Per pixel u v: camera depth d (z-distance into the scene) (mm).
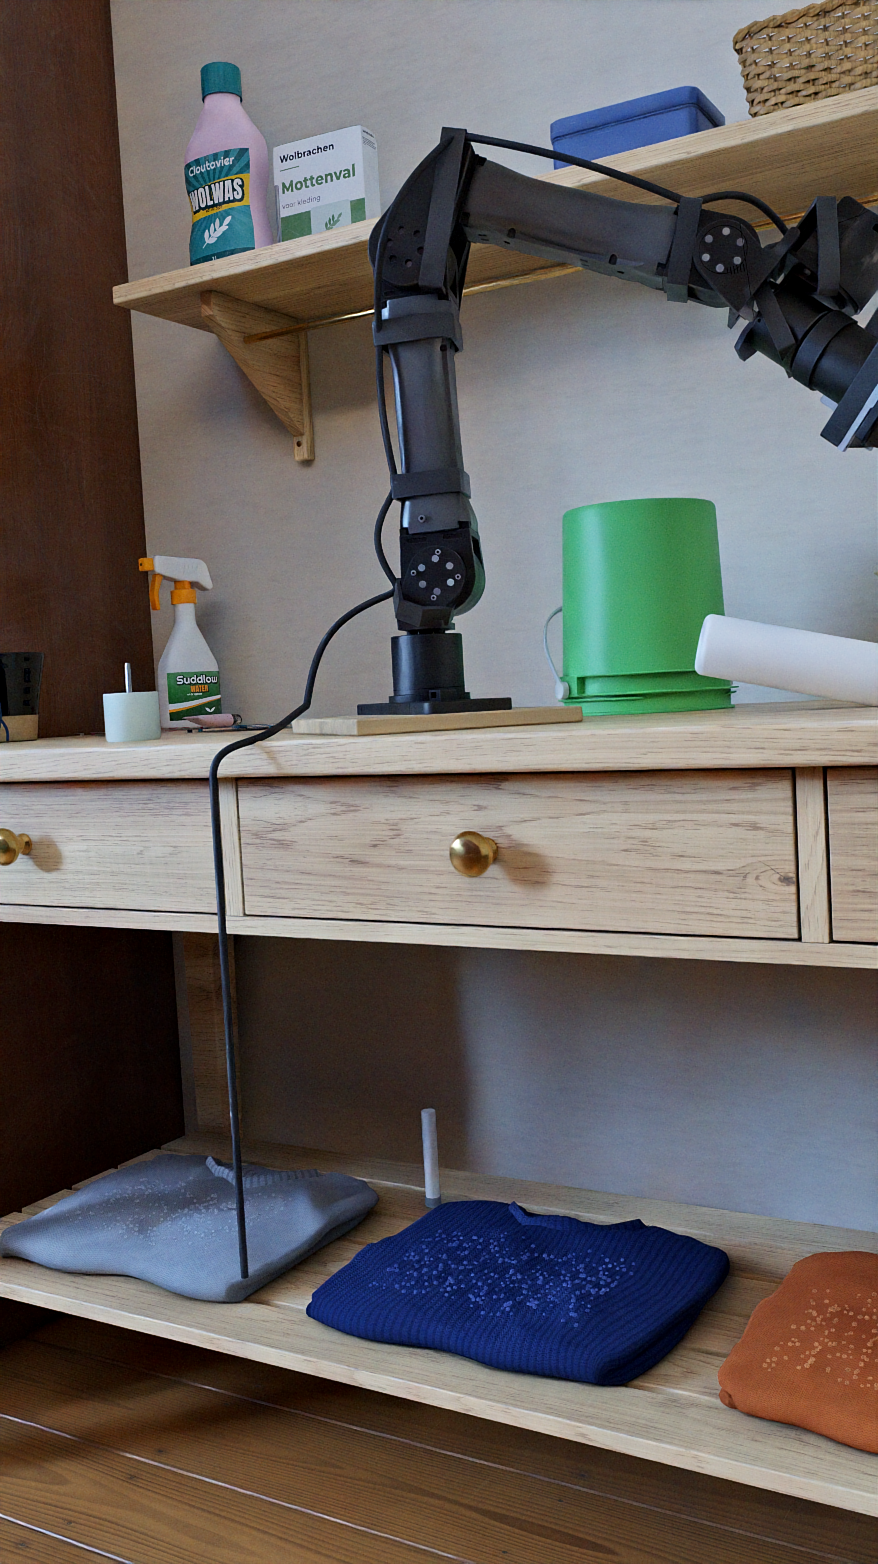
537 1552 1285
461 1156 1801
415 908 1068
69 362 1865
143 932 1972
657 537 1304
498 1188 1618
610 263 1128
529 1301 1239
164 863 1194
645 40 1556
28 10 1812
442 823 1049
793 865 915
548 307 1642
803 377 1104
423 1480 1413
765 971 1573
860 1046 1525
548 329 1644
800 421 1503
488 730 1053
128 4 1925
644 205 1114
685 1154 1641
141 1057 1965
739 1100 1601
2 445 1765
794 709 1177
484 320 1686
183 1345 1739
